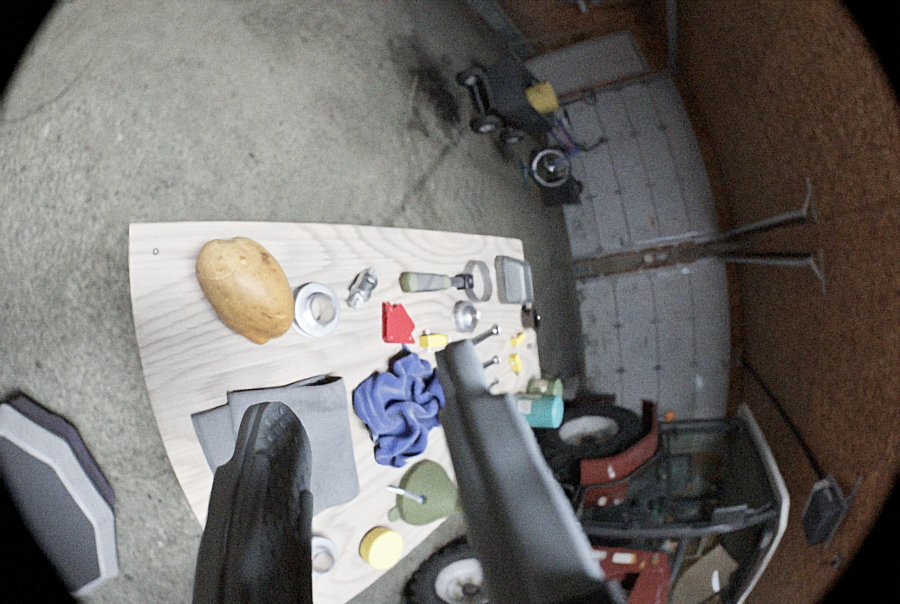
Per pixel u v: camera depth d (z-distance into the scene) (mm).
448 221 1954
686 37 2319
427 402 470
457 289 625
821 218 1018
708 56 2010
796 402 1432
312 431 325
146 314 201
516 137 2756
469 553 1345
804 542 590
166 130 662
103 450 408
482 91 2777
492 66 2100
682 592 947
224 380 261
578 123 4237
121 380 519
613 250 4247
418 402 467
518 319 856
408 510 404
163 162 668
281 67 1036
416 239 545
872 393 443
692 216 3475
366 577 331
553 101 2596
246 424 74
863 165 445
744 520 842
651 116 3579
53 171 324
